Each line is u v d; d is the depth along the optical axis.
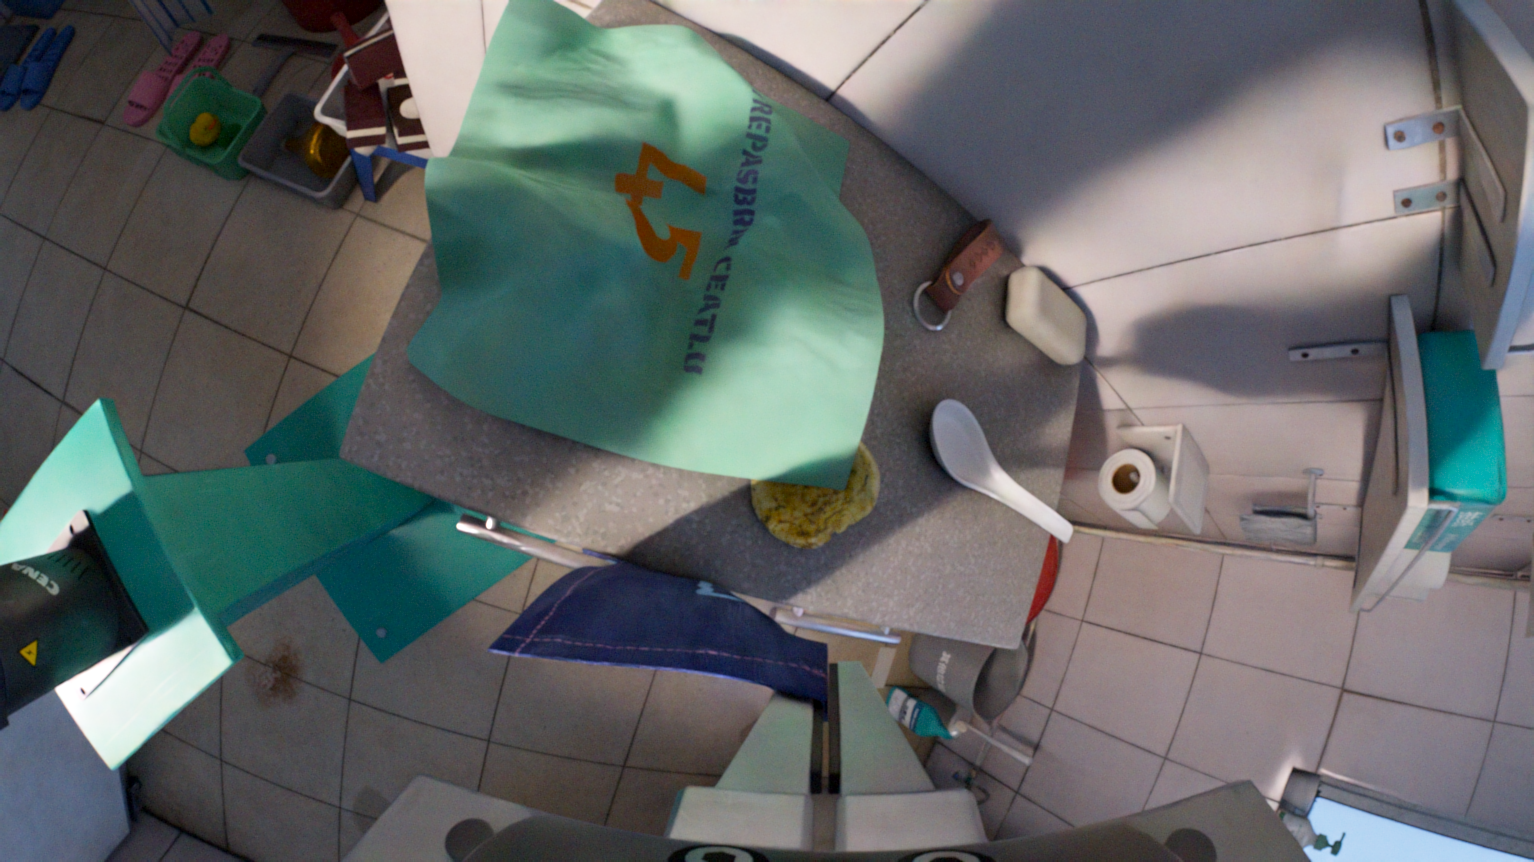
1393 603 0.370
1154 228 0.230
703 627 0.114
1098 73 0.158
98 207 0.358
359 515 0.433
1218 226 0.197
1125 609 0.930
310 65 0.563
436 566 0.735
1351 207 0.118
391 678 0.699
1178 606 0.810
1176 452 0.430
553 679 0.832
